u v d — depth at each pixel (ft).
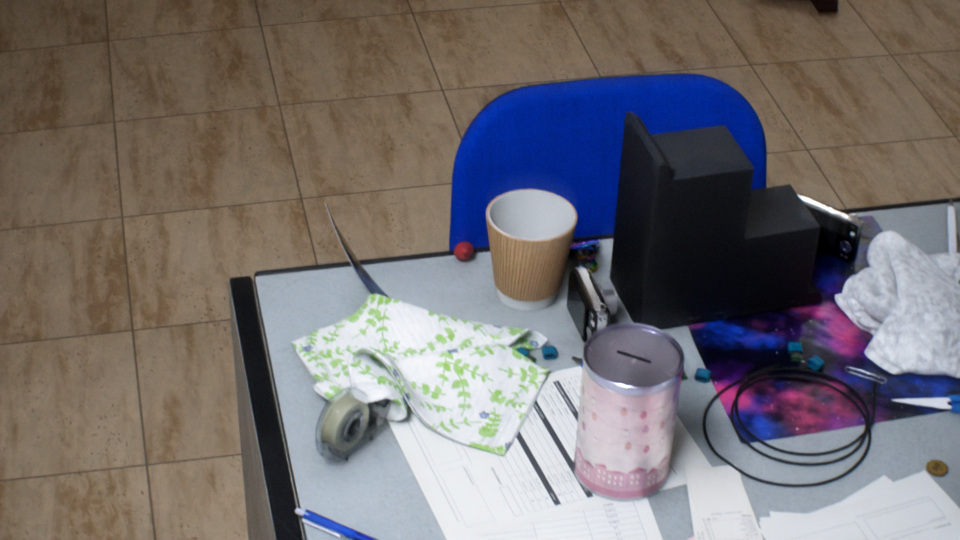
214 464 9.344
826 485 5.874
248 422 6.394
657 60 12.987
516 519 5.701
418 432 6.025
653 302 6.423
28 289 10.509
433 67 12.785
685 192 6.145
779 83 12.791
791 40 13.329
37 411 9.620
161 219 11.144
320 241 11.009
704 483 5.858
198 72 12.635
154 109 12.211
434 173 11.666
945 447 6.041
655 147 6.133
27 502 9.037
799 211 6.509
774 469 5.932
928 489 5.848
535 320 6.549
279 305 6.568
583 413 5.684
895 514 5.746
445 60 12.872
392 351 6.337
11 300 10.415
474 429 6.022
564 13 13.522
